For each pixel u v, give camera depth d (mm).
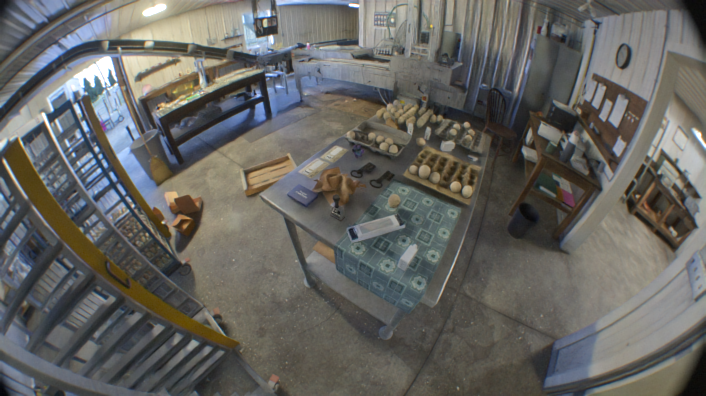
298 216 768
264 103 3433
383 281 613
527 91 2403
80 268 251
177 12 2662
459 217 746
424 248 660
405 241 683
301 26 5694
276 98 4165
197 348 691
